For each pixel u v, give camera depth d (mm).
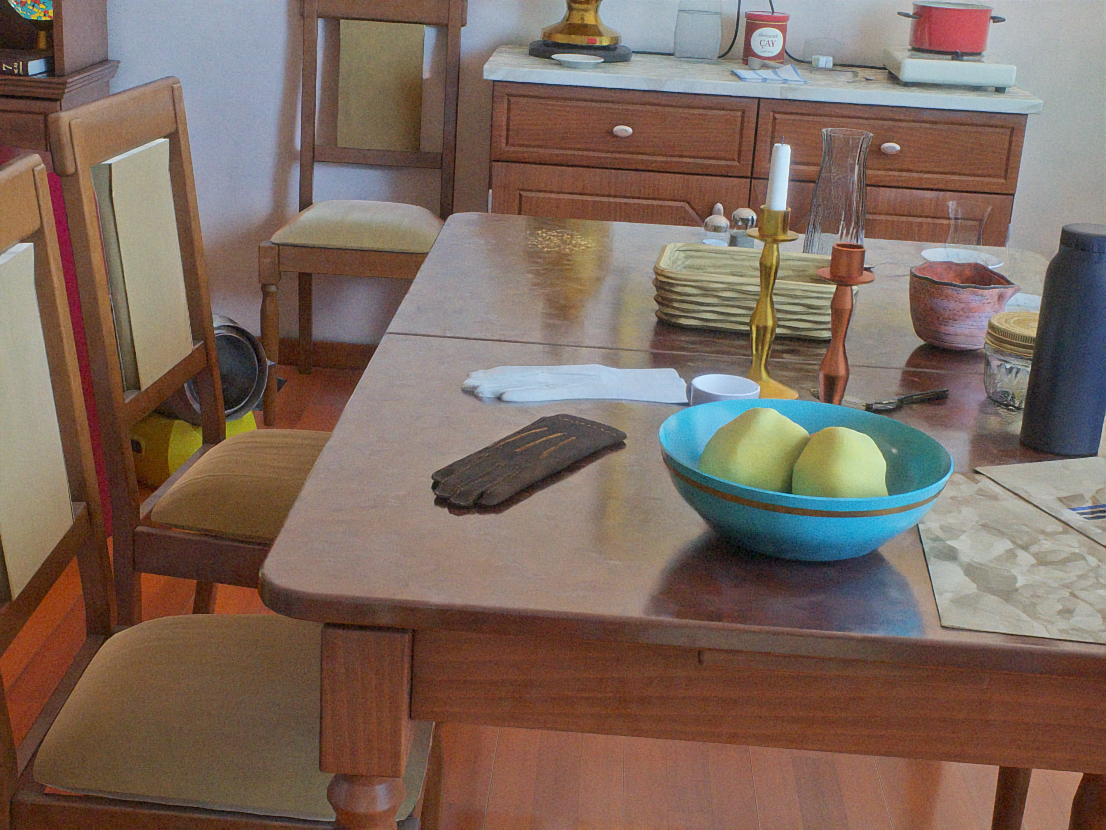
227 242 4171
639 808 2358
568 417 1593
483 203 4107
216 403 2423
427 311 1968
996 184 3592
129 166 2116
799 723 1322
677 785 2423
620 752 2503
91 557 1813
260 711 1593
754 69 3767
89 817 1522
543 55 3730
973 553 1351
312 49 3932
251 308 4223
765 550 1294
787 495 1233
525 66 3572
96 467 3069
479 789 2381
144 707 1592
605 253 2315
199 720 1575
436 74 4012
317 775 1531
